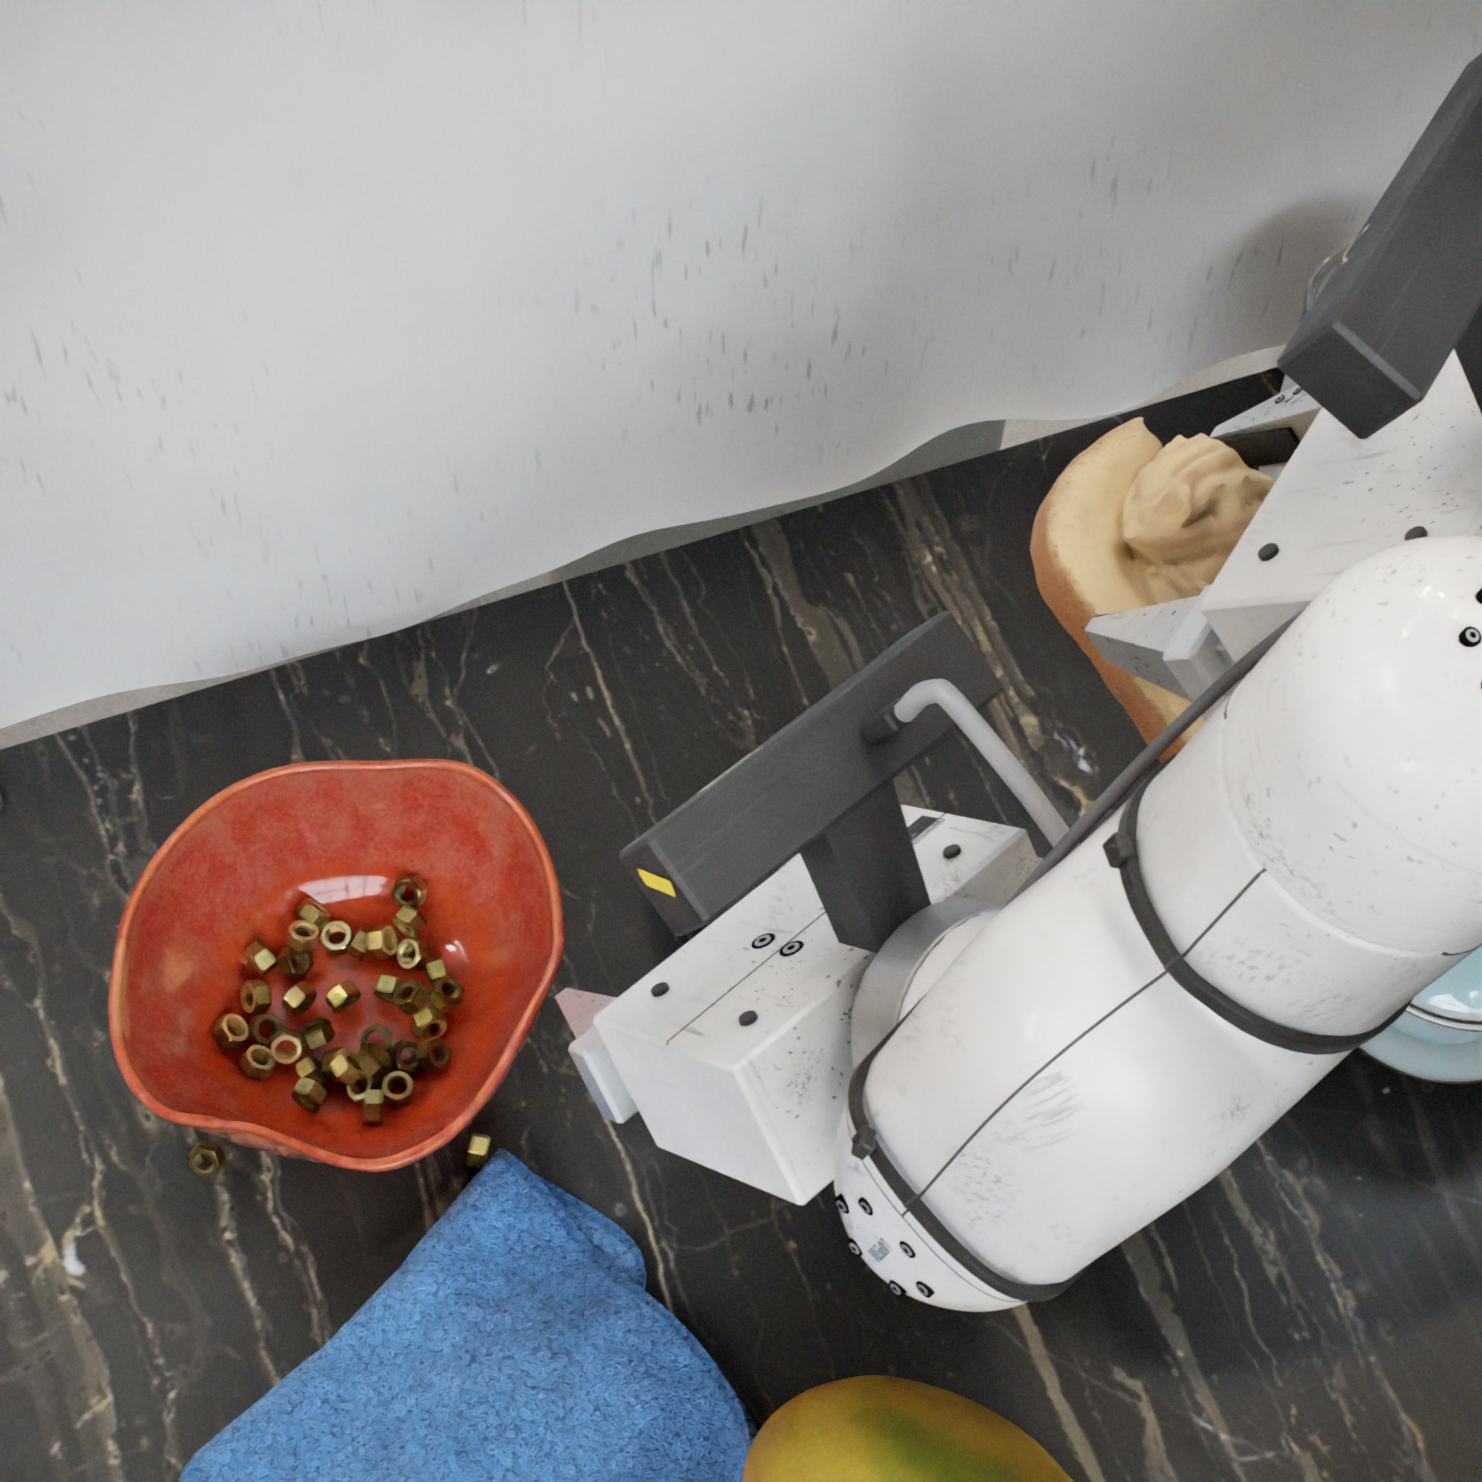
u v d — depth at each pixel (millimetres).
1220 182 1056
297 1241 957
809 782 772
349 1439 888
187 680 1079
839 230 994
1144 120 1002
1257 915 588
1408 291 652
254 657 1077
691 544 1115
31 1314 943
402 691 1078
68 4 786
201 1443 919
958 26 941
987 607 1098
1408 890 552
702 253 982
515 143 903
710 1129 831
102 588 1019
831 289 1020
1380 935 571
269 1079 979
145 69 816
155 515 988
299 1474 878
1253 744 571
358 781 988
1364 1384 929
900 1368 932
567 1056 994
